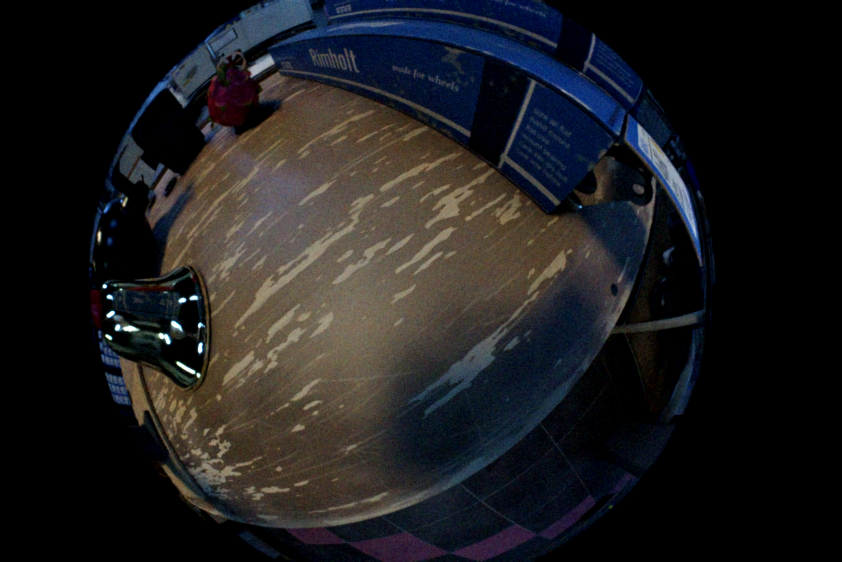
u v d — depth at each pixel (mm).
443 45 62
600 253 100
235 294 114
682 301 511
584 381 718
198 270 124
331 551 476
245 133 166
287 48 131
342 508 75
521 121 75
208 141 187
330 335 103
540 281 101
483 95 79
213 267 122
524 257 105
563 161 73
